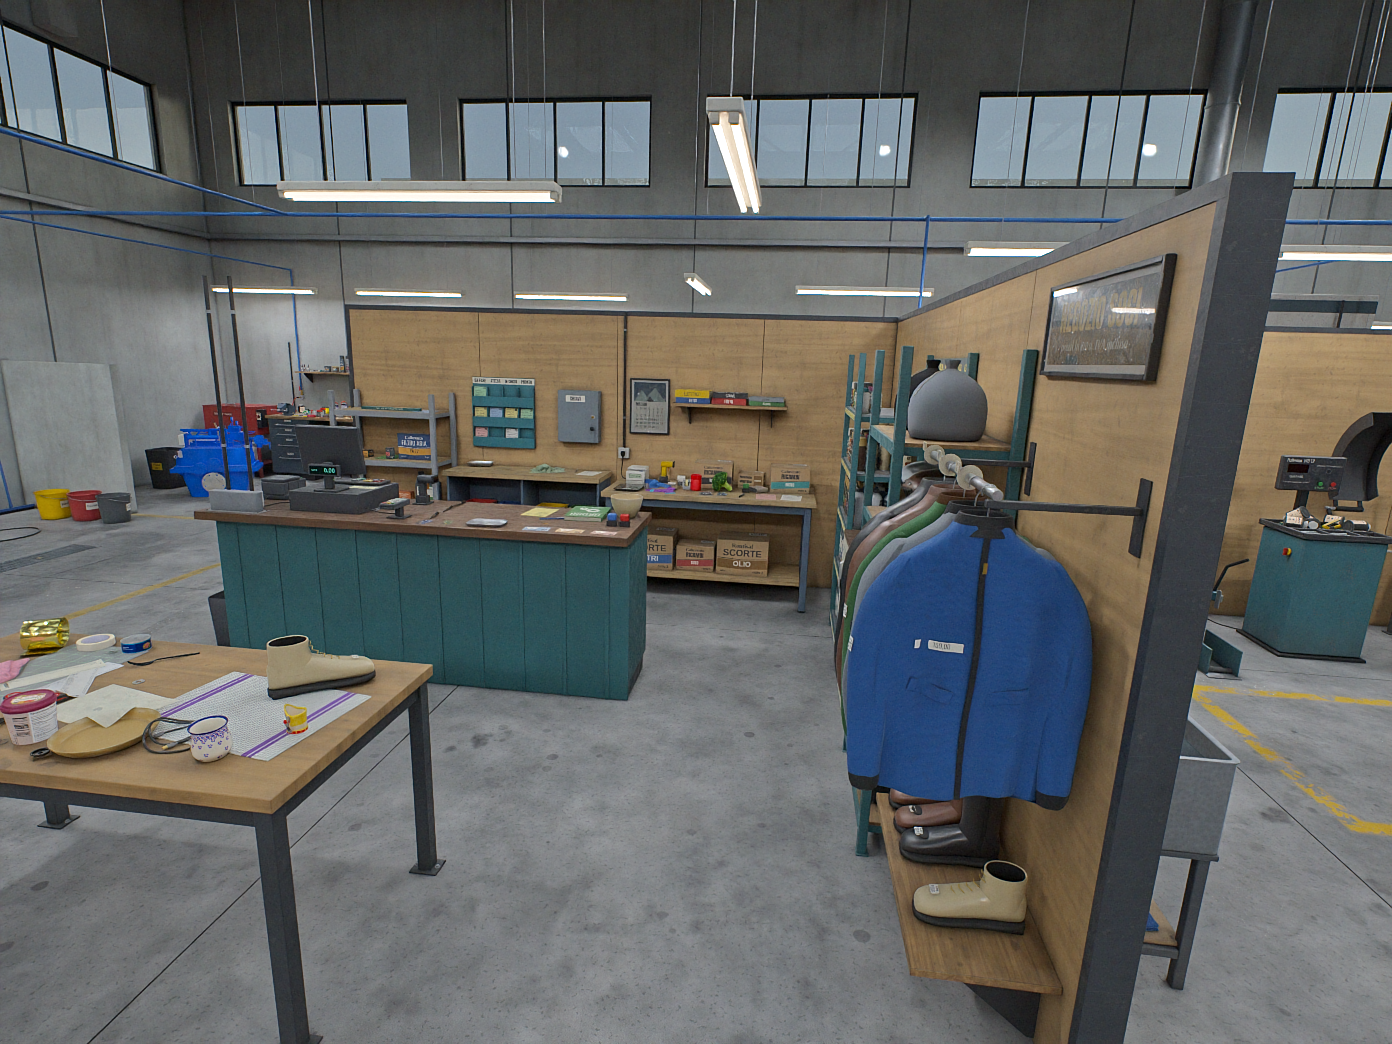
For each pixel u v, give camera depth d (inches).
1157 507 59.76
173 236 382.71
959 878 87.54
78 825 110.09
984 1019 82.11
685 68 355.33
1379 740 148.79
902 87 344.69
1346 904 101.92
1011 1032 80.60
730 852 108.66
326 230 396.06
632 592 153.59
